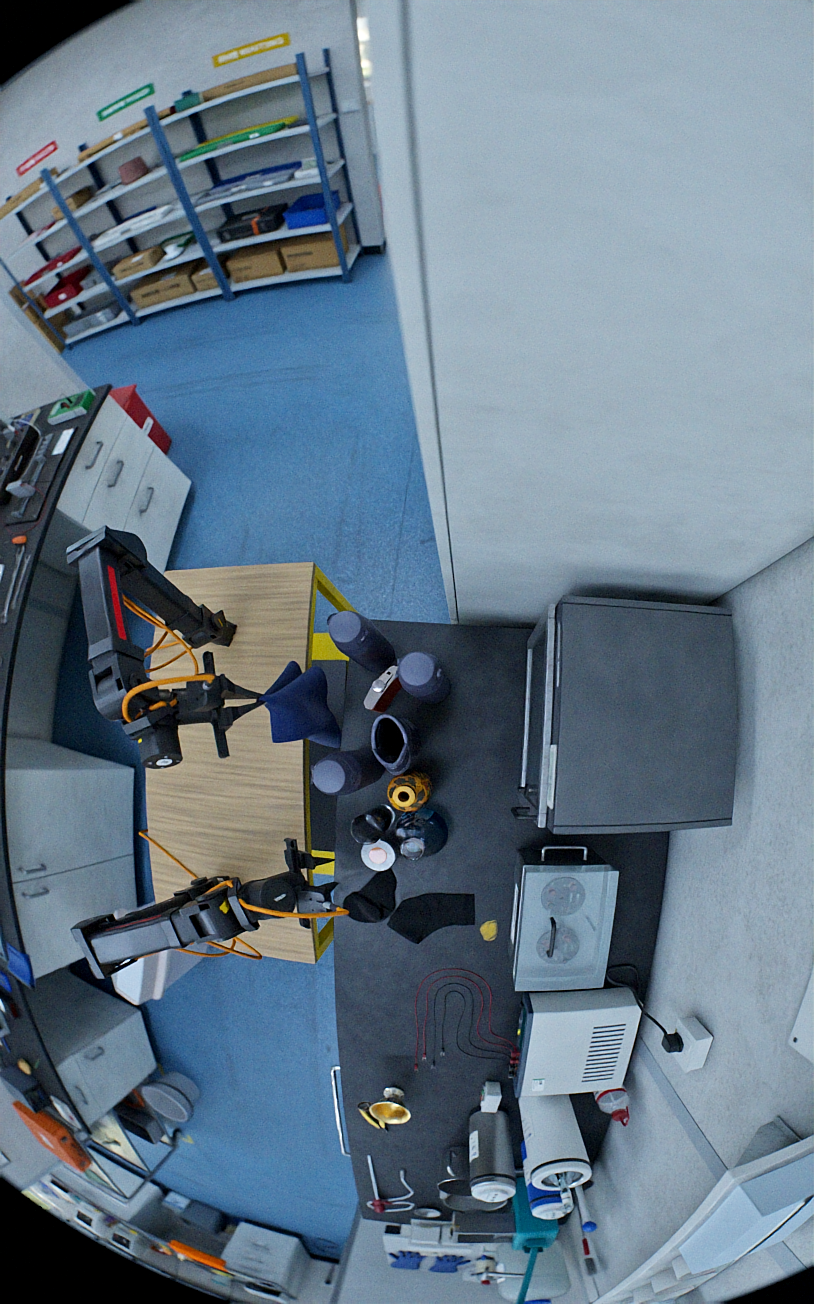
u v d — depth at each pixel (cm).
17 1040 50.0
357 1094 67.9
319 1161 106.3
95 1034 88.2
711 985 55.2
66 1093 46.5
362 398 207.2
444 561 71.0
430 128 11.8
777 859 50.1
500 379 31.8
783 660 57.0
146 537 158.5
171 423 206.0
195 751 86.6
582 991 76.0
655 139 11.1
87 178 103.9
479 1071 71.4
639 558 64.0
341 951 79.5
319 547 187.0
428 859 85.4
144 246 191.3
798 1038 29.6
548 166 14.0
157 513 163.6
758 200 12.9
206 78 66.3
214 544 187.3
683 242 17.4
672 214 15.7
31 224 113.4
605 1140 62.2
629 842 86.4
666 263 19.3
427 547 187.3
